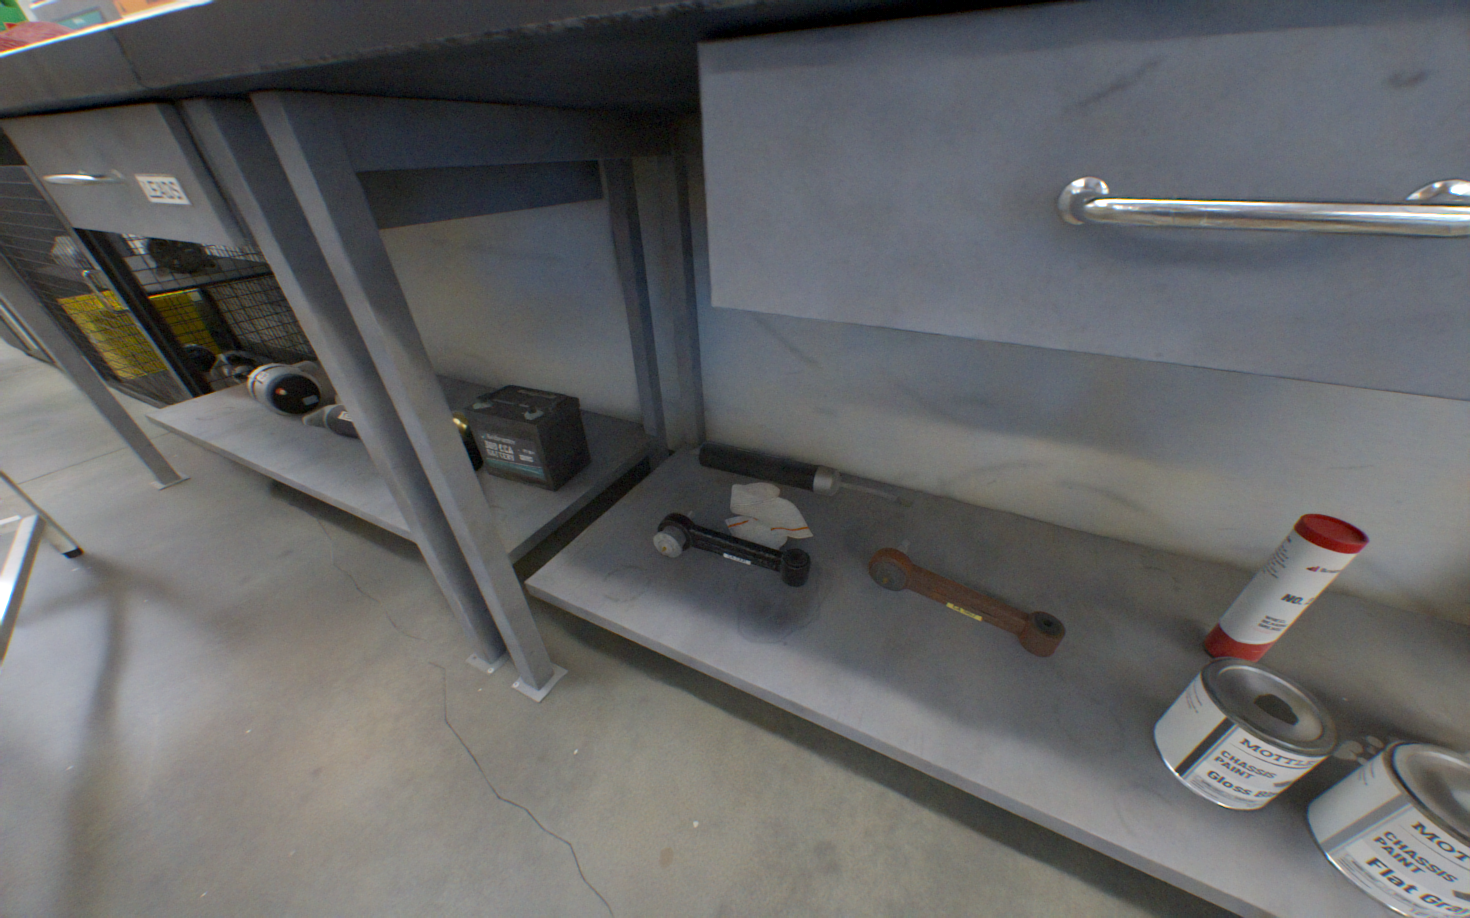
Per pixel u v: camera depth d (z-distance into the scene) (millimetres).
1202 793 543
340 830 704
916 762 593
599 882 649
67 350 1229
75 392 2025
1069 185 196
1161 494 873
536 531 941
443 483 620
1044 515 990
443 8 242
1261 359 199
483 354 1533
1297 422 739
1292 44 157
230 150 466
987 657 696
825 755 779
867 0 183
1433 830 420
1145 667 678
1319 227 150
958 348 900
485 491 1052
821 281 262
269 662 938
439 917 622
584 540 916
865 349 979
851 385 1032
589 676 902
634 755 784
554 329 1338
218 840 696
